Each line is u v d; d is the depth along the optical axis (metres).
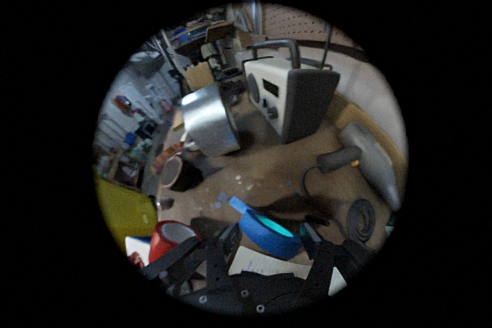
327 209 0.130
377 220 0.078
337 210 0.123
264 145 0.220
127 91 1.331
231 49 0.625
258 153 0.212
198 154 0.246
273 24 0.140
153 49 1.322
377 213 0.084
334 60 0.123
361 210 0.099
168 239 0.081
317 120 0.163
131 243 0.154
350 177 0.142
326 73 0.077
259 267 0.102
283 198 0.158
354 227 0.089
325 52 0.066
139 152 1.648
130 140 1.494
